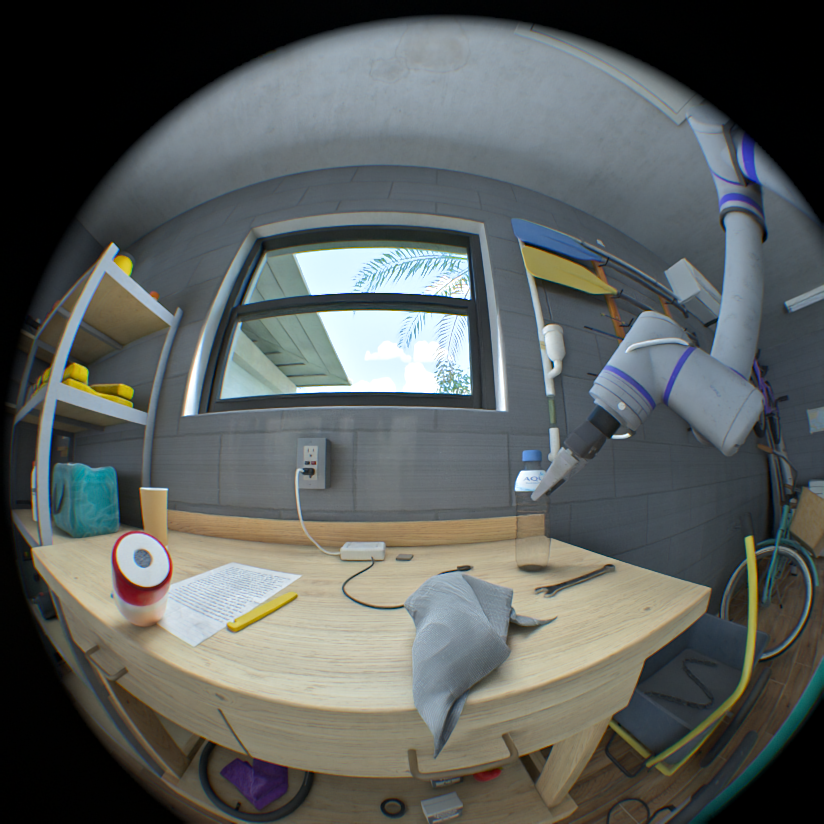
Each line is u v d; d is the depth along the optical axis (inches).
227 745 3.68
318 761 4.67
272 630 7.45
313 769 4.51
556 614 9.58
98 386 9.94
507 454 26.40
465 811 8.48
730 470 38.67
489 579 14.66
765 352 54.11
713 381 7.17
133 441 17.30
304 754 4.62
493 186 31.09
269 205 22.74
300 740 4.74
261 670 5.02
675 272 36.62
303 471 18.89
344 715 4.34
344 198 25.30
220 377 24.04
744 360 7.75
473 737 5.98
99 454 14.77
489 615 8.77
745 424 5.94
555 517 26.98
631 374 10.72
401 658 7.12
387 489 23.88
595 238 34.67
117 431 16.14
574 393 28.79
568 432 28.12
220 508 20.24
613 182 24.77
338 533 21.90
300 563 16.18
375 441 24.00
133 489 16.94
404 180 27.61
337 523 21.97
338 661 6.52
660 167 15.02
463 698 5.08
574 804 6.92
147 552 4.70
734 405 6.34
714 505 35.55
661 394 10.29
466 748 5.87
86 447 13.48
